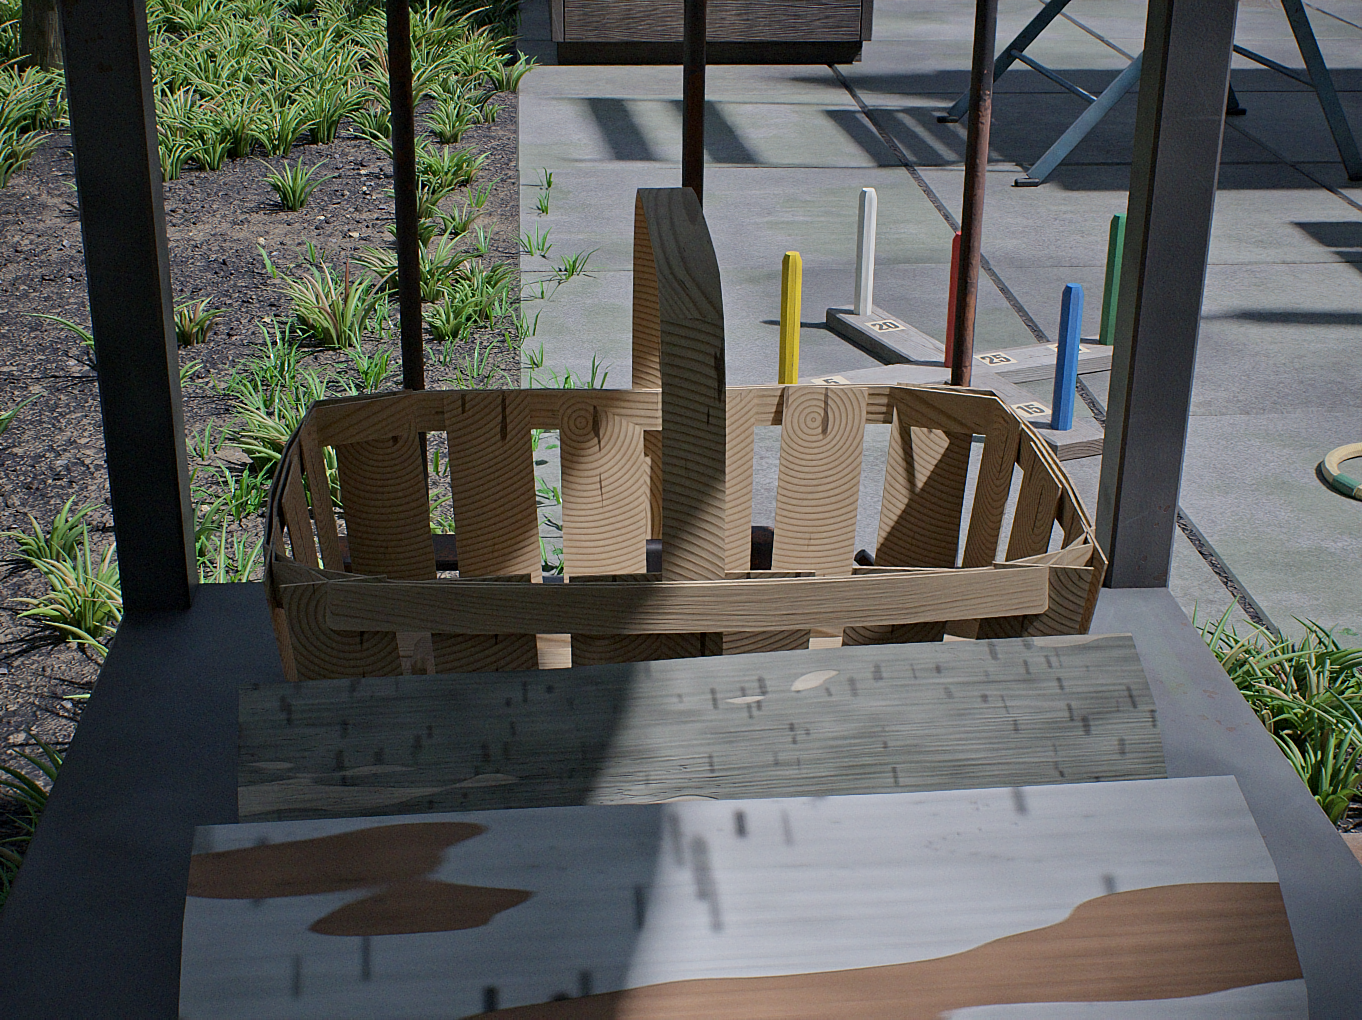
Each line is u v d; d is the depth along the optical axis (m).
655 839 0.553
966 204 0.912
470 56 3.043
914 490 0.891
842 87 3.060
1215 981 0.535
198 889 0.533
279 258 2.168
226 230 2.273
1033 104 2.956
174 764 0.765
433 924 0.528
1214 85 0.830
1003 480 0.849
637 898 0.536
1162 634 0.877
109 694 0.816
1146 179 0.850
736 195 2.437
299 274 2.116
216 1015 0.511
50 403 1.744
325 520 0.846
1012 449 0.840
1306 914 0.681
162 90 2.951
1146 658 0.856
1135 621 0.889
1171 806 0.571
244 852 0.544
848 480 0.888
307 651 0.700
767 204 2.398
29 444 1.653
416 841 0.549
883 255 2.197
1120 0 3.885
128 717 0.799
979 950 0.536
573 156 2.615
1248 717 0.809
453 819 0.556
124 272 0.827
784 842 0.555
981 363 1.809
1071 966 0.535
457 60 2.998
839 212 2.367
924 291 2.072
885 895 0.542
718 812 0.563
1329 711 1.161
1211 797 0.575
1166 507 0.906
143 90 0.804
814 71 3.177
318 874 0.538
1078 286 1.608
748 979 0.526
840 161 2.606
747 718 0.643
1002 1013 0.527
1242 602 1.399
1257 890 0.550
